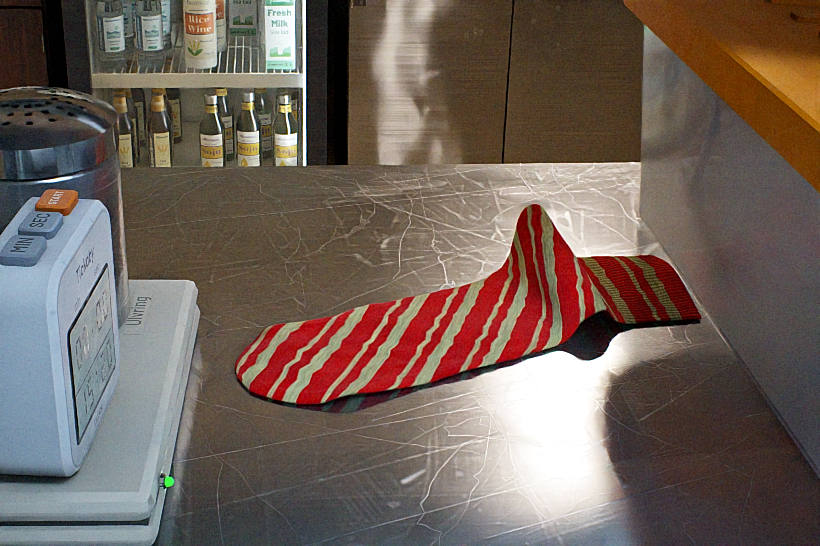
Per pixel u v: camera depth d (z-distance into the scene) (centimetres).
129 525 44.3
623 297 62.8
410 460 50.3
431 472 49.6
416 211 72.0
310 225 69.8
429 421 52.8
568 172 78.0
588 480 49.5
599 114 322.0
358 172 76.9
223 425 52.1
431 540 45.9
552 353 58.2
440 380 55.8
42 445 43.0
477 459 50.5
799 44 54.9
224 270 64.6
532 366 57.1
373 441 51.4
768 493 49.1
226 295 62.2
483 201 73.5
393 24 306.3
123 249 53.4
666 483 49.5
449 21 307.4
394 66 310.8
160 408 48.8
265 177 75.7
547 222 63.8
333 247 67.4
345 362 56.3
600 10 310.2
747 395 55.5
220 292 62.5
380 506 47.6
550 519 47.3
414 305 61.4
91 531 44.1
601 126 323.5
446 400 54.3
